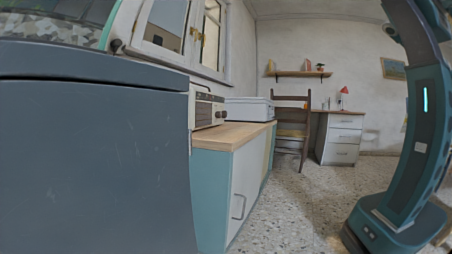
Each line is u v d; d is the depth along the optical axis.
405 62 1.215
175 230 0.200
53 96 0.071
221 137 0.371
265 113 0.790
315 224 0.589
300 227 0.587
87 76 0.093
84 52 0.084
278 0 1.491
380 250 0.170
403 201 0.230
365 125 1.699
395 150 1.482
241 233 0.585
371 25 1.330
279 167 1.519
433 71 0.154
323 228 0.541
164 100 0.178
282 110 1.357
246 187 0.522
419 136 0.237
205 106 0.482
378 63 1.464
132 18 0.426
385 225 0.244
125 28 0.420
